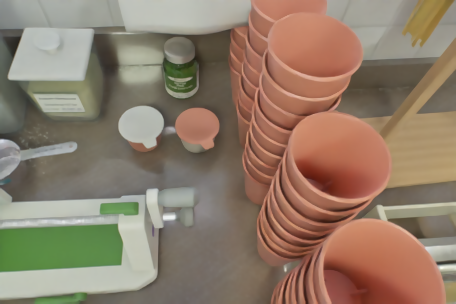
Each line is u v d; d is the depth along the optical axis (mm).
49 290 429
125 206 365
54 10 571
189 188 351
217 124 559
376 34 711
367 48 743
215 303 466
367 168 296
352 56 304
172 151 582
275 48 322
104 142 581
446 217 677
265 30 360
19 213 475
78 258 449
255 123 372
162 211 391
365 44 732
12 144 529
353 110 798
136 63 669
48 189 532
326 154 329
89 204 489
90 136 585
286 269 496
